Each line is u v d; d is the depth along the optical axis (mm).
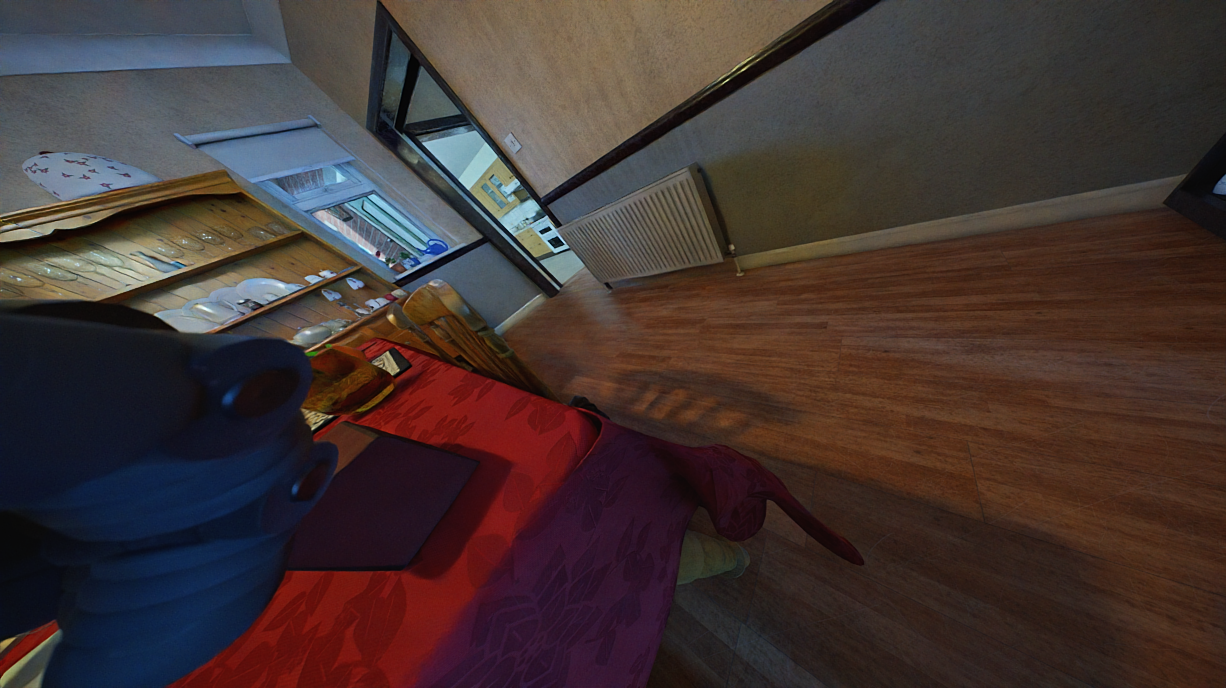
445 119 2170
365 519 94
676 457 144
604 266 1870
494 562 87
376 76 1417
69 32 1111
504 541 91
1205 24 530
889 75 740
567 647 111
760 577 502
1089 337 575
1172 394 461
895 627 398
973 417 553
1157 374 487
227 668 99
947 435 548
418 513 106
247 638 107
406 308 602
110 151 1228
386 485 100
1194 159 660
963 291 795
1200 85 582
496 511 103
